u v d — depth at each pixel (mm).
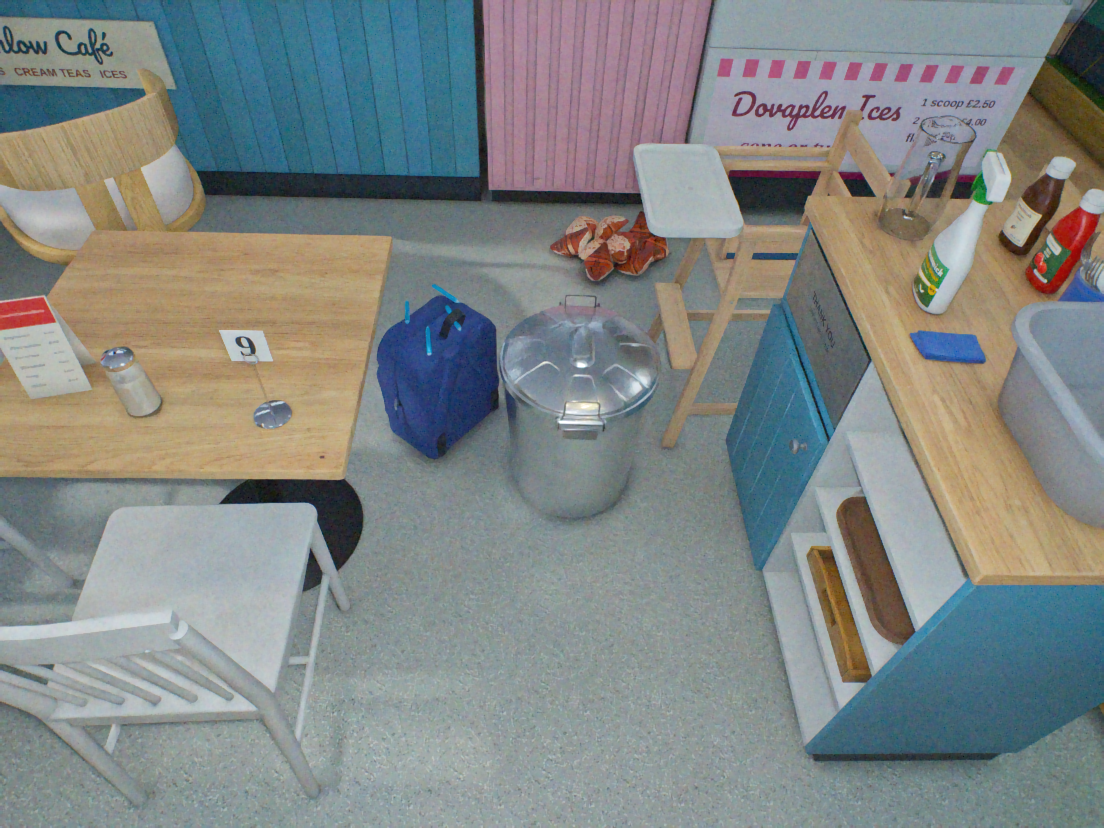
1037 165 3533
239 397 1361
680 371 2499
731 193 1813
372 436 2259
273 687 1289
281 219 3006
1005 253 1451
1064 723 1464
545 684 1765
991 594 1029
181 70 2714
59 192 2106
